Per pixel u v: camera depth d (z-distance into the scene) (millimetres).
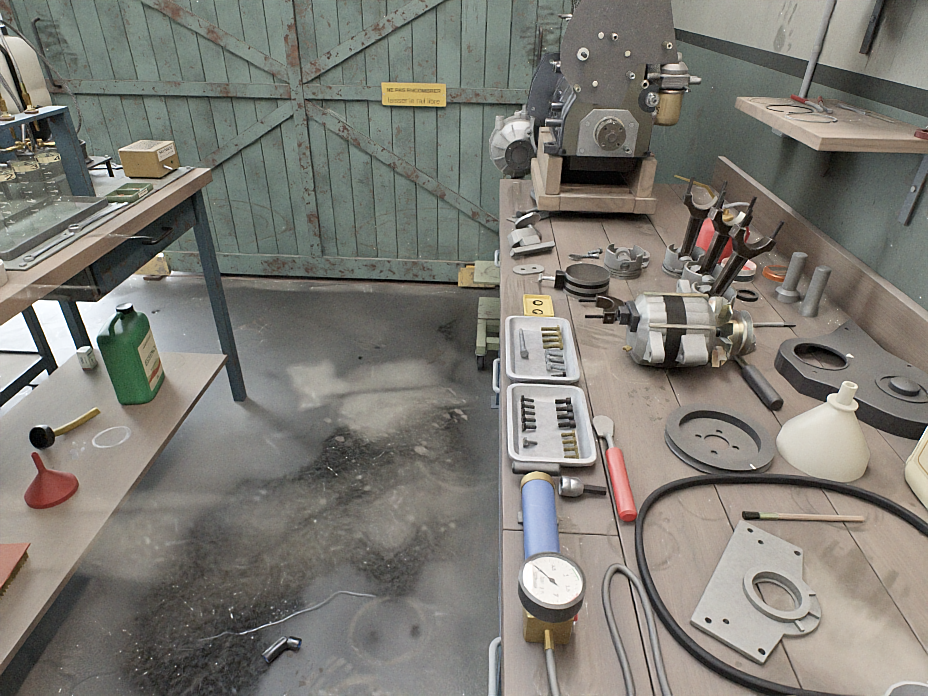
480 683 1400
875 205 1110
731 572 624
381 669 1425
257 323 2857
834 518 693
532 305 1150
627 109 1403
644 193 1515
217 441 2122
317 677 1407
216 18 2617
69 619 1525
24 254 1272
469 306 3037
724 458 782
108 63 2742
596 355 1003
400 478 1976
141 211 1535
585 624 580
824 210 1278
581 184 1616
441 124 2799
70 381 2045
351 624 1524
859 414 859
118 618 1530
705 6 2064
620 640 559
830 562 646
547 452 791
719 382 939
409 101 2729
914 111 1017
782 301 1183
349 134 2832
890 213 1068
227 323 2149
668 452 796
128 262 1553
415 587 1620
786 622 575
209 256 1996
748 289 1213
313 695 1371
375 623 1527
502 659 567
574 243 1438
